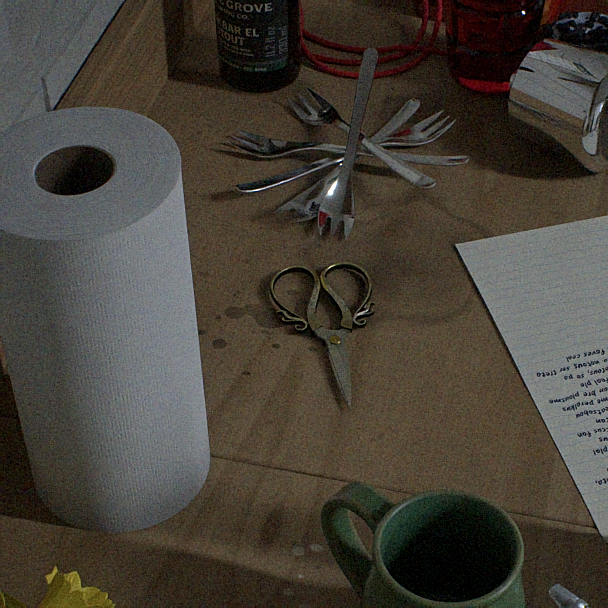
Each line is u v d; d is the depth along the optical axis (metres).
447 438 0.976
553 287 1.069
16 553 0.910
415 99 1.212
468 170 1.160
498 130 1.194
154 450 0.882
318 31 1.286
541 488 0.949
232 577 0.900
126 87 1.143
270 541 0.919
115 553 0.911
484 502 0.798
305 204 1.127
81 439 0.860
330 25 1.292
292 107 1.205
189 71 1.245
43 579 0.897
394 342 1.034
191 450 0.912
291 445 0.971
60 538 0.918
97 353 0.812
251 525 0.927
